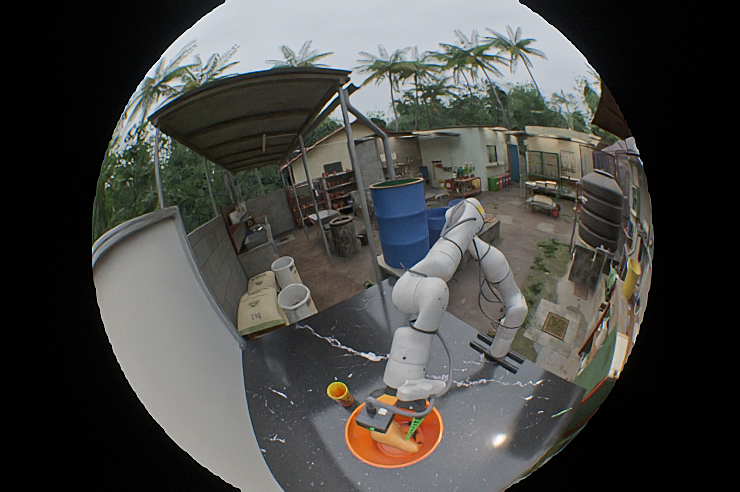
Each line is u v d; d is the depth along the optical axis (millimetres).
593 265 1134
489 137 6260
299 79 995
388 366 292
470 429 381
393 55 12666
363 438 372
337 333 1049
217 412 301
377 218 2075
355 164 1424
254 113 1464
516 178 8205
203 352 501
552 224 3025
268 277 2378
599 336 427
